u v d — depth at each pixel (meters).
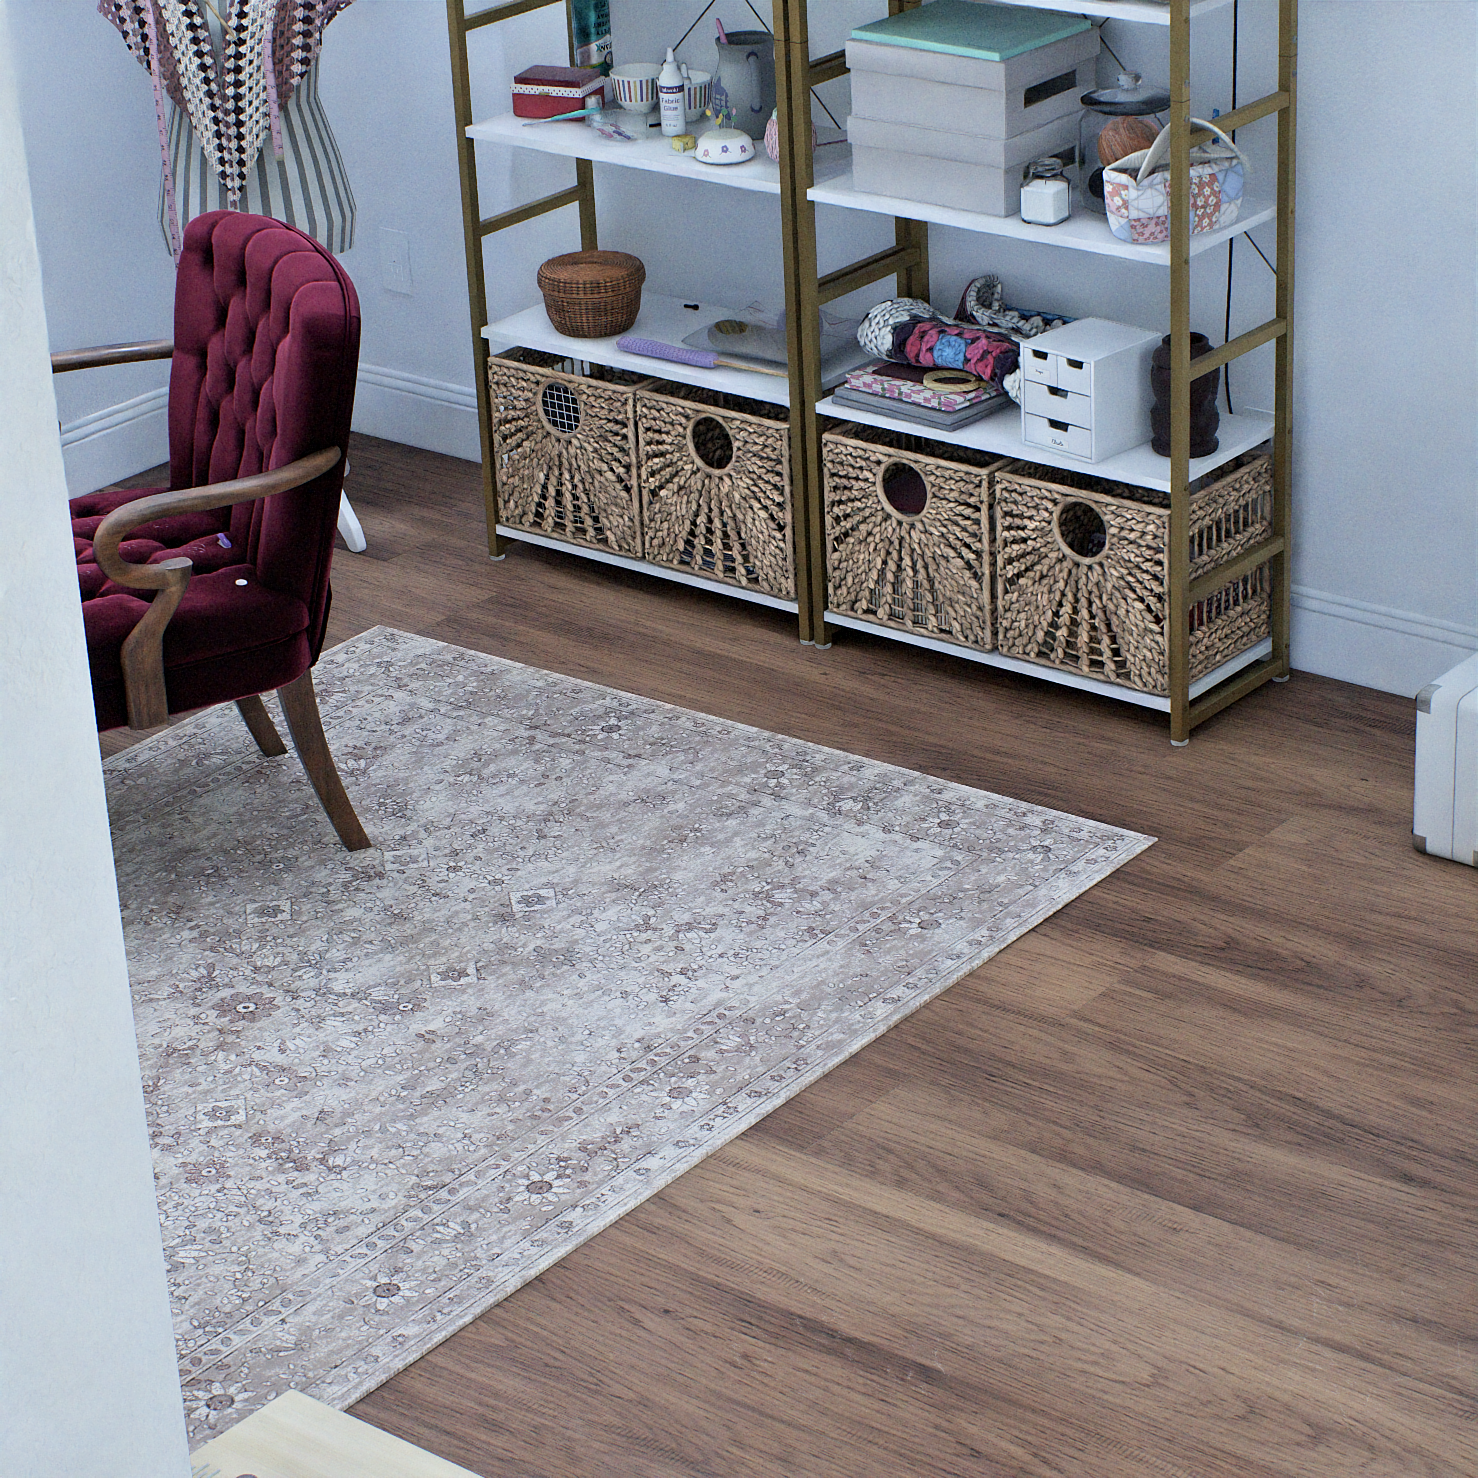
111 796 5.610
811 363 5.810
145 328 6.839
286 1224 4.492
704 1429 4.083
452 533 6.538
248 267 5.250
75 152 6.615
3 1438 2.248
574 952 5.091
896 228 5.977
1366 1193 4.456
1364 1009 4.860
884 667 5.928
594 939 5.122
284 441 5.079
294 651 5.182
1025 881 5.223
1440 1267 4.304
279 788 5.608
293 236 5.237
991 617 5.773
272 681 5.167
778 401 5.882
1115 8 5.231
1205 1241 4.378
